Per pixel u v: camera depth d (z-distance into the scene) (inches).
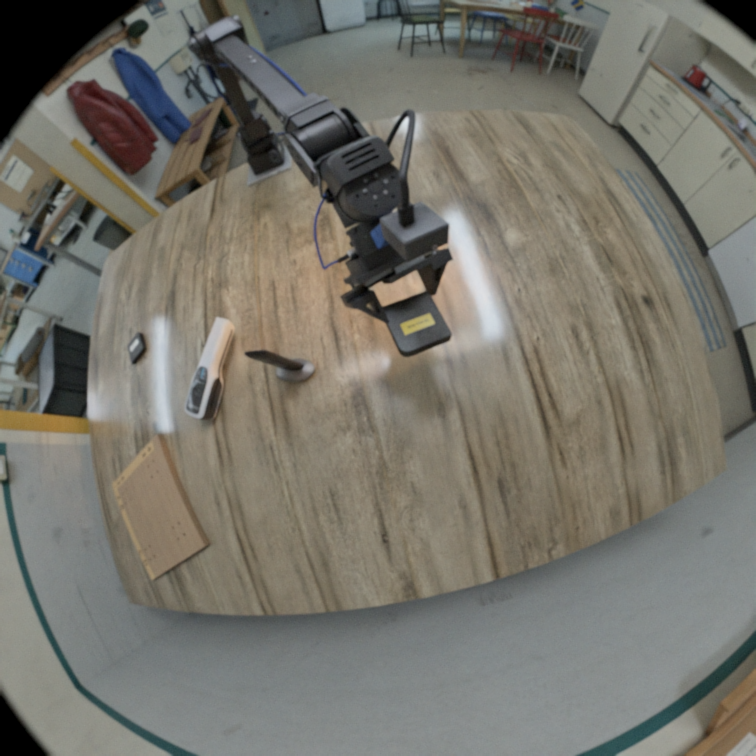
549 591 28.00
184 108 36.94
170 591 21.26
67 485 19.68
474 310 22.60
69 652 9.30
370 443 22.03
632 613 18.73
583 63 53.99
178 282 23.47
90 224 59.36
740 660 7.03
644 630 15.98
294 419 22.24
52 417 18.58
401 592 21.21
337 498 21.79
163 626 27.83
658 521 32.21
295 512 21.75
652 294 22.57
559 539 21.29
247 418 22.31
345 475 21.90
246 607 21.18
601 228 23.11
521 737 11.01
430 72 59.11
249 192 24.08
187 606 21.15
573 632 19.97
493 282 22.75
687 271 52.40
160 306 23.34
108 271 24.24
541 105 57.14
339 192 8.99
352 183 8.04
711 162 31.29
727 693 5.63
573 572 29.95
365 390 22.30
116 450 22.37
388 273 12.11
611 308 22.50
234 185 24.29
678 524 28.71
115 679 12.55
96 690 8.85
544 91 58.06
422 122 24.44
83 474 23.06
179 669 19.07
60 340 40.24
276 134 19.71
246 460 22.08
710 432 21.56
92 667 11.43
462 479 21.75
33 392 47.18
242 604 21.20
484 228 23.14
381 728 14.10
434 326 13.92
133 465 21.33
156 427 22.43
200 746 9.03
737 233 35.89
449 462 21.85
